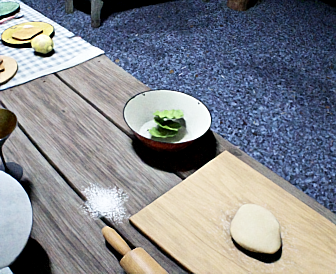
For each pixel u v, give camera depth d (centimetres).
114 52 268.2
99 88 102.8
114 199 72.5
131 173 78.8
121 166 80.1
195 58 275.1
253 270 60.5
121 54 267.1
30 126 86.4
